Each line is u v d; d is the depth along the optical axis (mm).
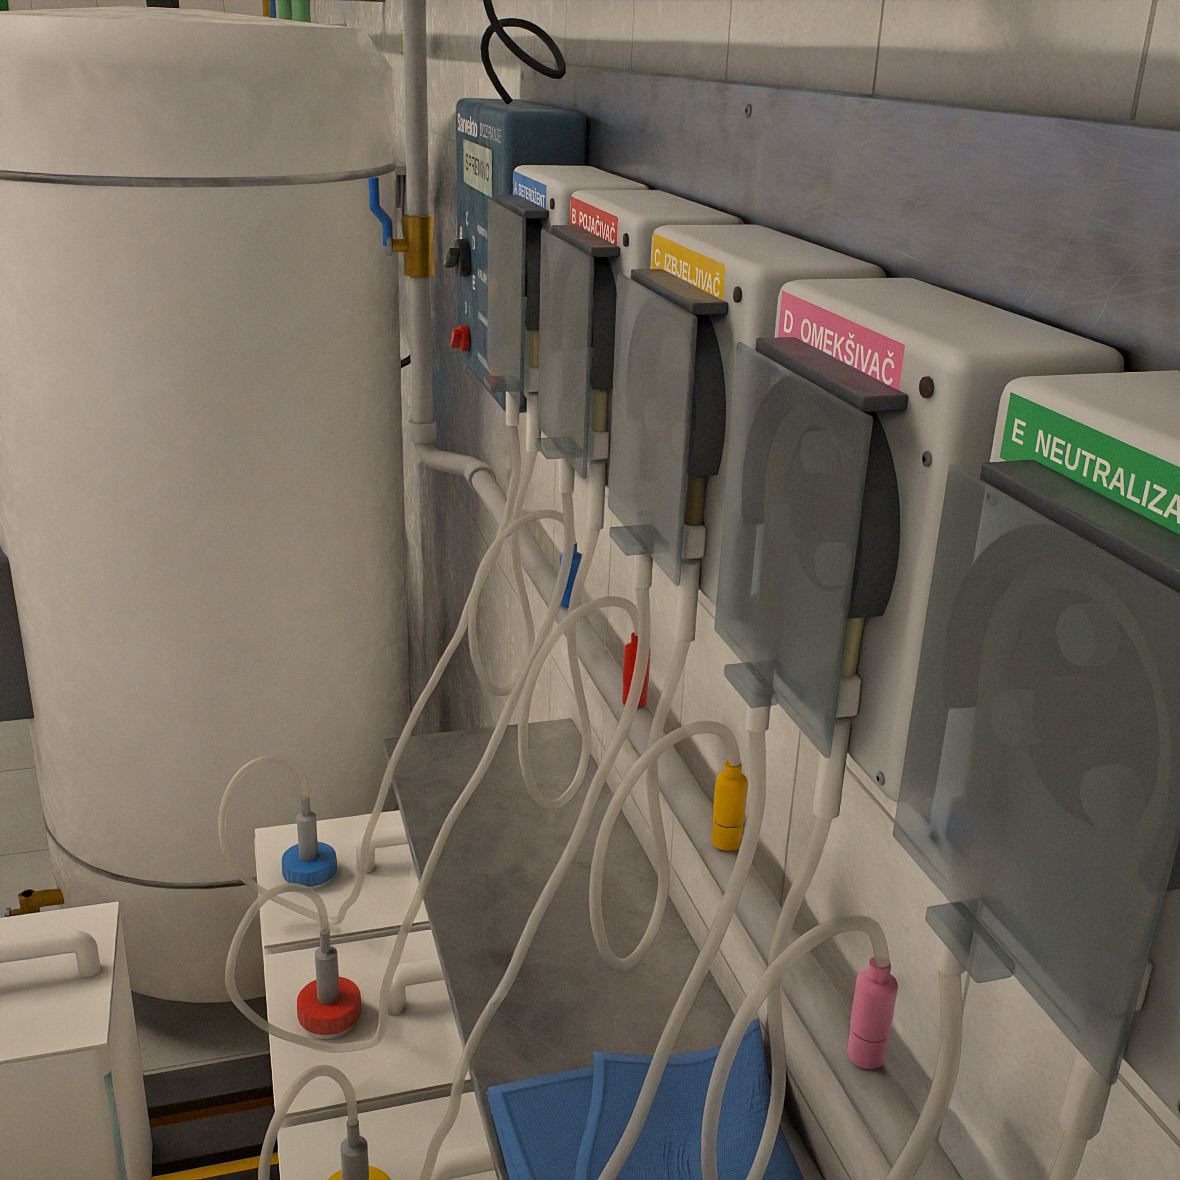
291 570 1591
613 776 1200
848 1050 596
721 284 627
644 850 1122
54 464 1498
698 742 964
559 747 1280
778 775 822
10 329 1451
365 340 1584
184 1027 1891
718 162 805
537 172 984
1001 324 485
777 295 596
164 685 1594
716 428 637
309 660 1653
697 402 631
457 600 1979
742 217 776
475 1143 1128
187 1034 1878
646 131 931
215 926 1745
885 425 483
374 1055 1221
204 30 1344
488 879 1075
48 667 1640
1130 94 462
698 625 943
